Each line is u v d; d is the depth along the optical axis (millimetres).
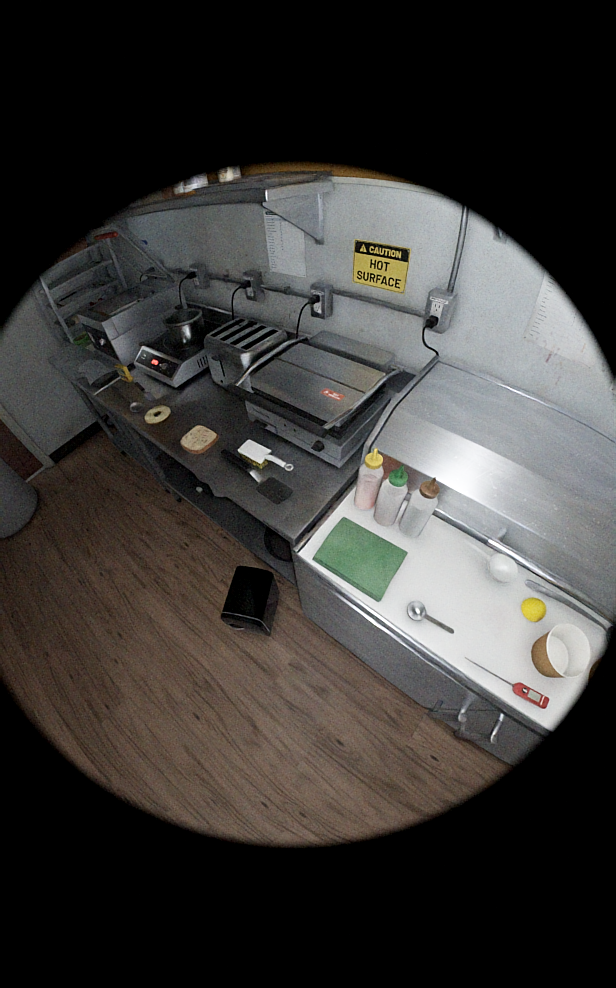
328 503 879
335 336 1022
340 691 1340
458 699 720
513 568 674
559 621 609
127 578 1732
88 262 1723
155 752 1222
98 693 1374
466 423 728
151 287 1395
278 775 1160
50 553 1861
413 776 1114
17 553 1876
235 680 1395
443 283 792
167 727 1285
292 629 1516
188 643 1506
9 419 1889
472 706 687
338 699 1322
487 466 672
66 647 1510
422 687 866
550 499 609
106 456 2344
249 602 1290
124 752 1218
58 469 2311
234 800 1105
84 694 1370
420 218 695
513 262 627
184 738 1257
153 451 1934
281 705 1323
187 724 1292
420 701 1026
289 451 996
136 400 1233
